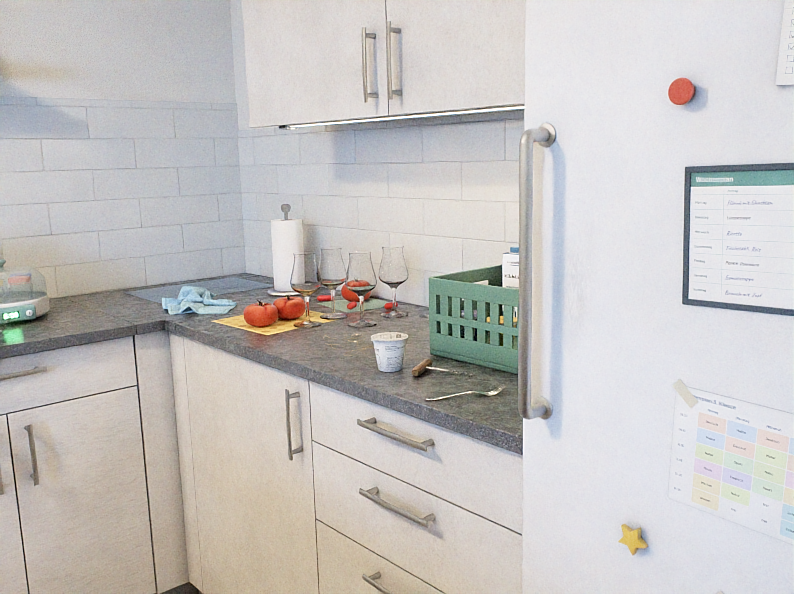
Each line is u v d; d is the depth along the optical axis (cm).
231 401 191.2
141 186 264.3
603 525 103.1
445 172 206.5
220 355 192.2
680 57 85.9
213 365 195.9
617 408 98.8
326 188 248.3
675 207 88.9
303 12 186.8
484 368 154.5
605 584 104.2
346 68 177.3
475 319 163.1
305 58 188.8
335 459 159.3
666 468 94.5
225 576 208.2
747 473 86.6
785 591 85.3
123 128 257.8
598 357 99.9
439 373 151.7
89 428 203.0
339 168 241.6
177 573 225.2
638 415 96.5
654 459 95.7
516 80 140.6
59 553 201.8
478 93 148.0
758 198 81.4
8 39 232.3
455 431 127.5
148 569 219.3
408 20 159.7
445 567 137.2
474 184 199.0
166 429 217.3
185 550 226.1
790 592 84.9
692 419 90.8
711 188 85.1
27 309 209.6
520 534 122.4
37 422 194.0
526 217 99.6
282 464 176.3
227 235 288.5
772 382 83.2
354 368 156.9
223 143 282.8
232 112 283.7
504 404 131.9
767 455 84.6
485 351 154.8
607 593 104.1
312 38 185.5
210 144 279.4
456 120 200.7
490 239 197.5
